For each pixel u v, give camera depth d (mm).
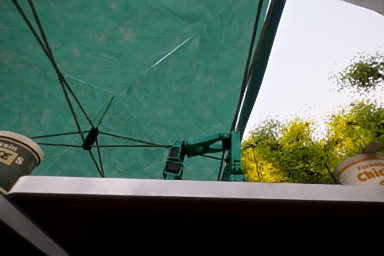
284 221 296
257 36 1445
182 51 1799
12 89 2107
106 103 2817
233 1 1367
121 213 279
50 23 1543
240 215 283
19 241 351
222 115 1988
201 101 1994
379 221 296
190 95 2020
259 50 1457
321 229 311
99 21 1520
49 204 262
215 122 2074
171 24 1547
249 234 300
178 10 1434
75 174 2960
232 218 289
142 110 2593
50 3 1394
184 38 1700
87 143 2040
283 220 294
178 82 2009
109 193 239
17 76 2071
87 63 2008
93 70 2130
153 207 267
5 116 2220
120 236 289
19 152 335
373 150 378
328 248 290
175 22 1529
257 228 307
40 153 370
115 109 2824
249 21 1409
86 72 2190
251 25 1419
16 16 1492
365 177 361
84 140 1993
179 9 1427
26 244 361
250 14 1381
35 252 391
